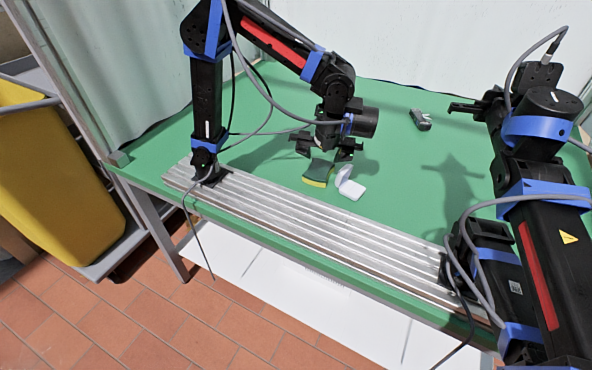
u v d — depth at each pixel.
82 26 0.725
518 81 0.422
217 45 0.495
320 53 0.468
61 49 0.661
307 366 1.158
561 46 0.925
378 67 1.236
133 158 0.889
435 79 1.152
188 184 0.746
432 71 1.144
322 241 0.617
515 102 0.442
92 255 1.285
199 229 1.365
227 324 1.276
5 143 0.879
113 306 1.338
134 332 1.256
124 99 0.885
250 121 1.033
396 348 0.993
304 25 1.284
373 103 1.117
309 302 1.111
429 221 0.703
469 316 0.495
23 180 0.951
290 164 0.861
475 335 0.523
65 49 0.719
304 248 0.646
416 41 1.104
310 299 1.119
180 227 1.662
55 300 1.361
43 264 1.499
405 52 1.150
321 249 0.614
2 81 1.052
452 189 0.780
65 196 1.089
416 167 0.846
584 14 0.858
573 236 0.302
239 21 0.460
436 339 1.013
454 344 1.001
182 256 1.306
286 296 1.128
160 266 1.484
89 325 1.279
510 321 0.330
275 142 0.941
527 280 0.313
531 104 0.366
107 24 0.788
